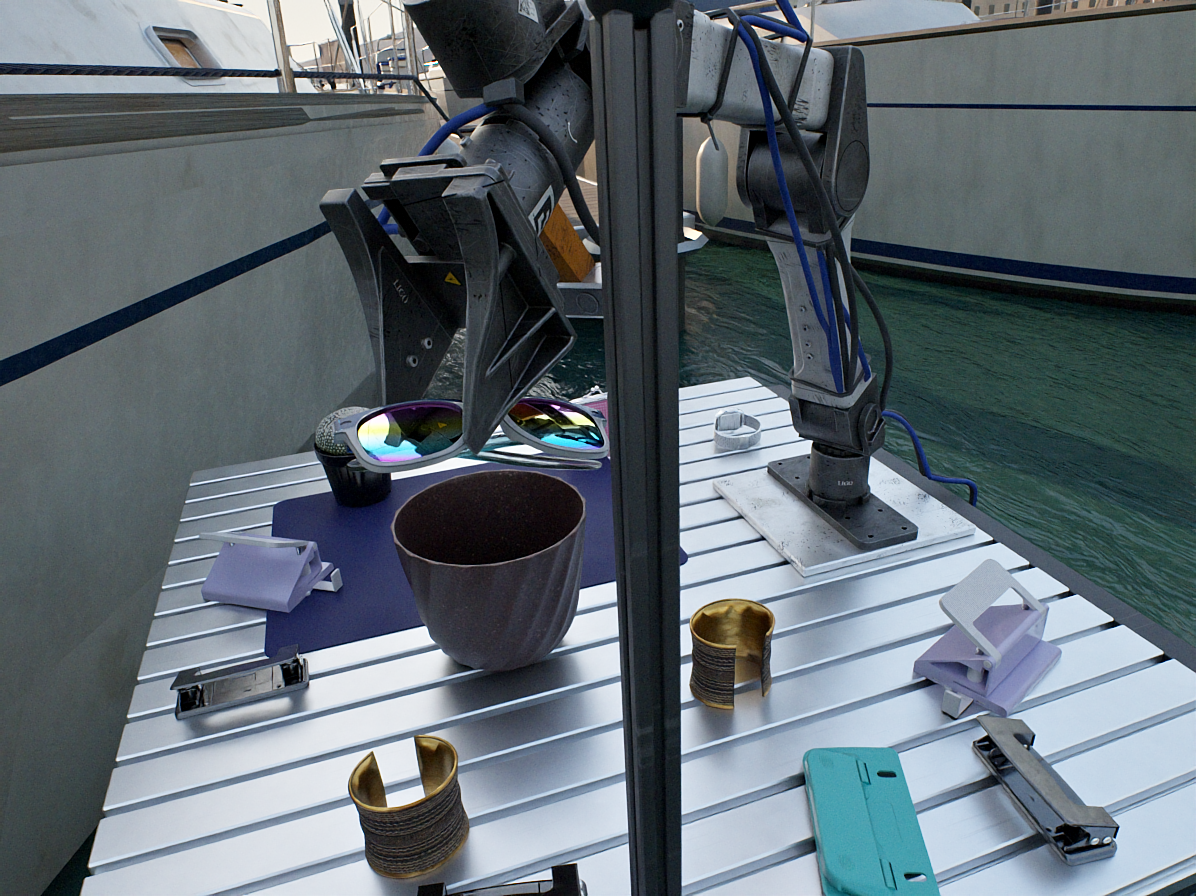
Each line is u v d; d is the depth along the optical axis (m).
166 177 1.170
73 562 1.180
